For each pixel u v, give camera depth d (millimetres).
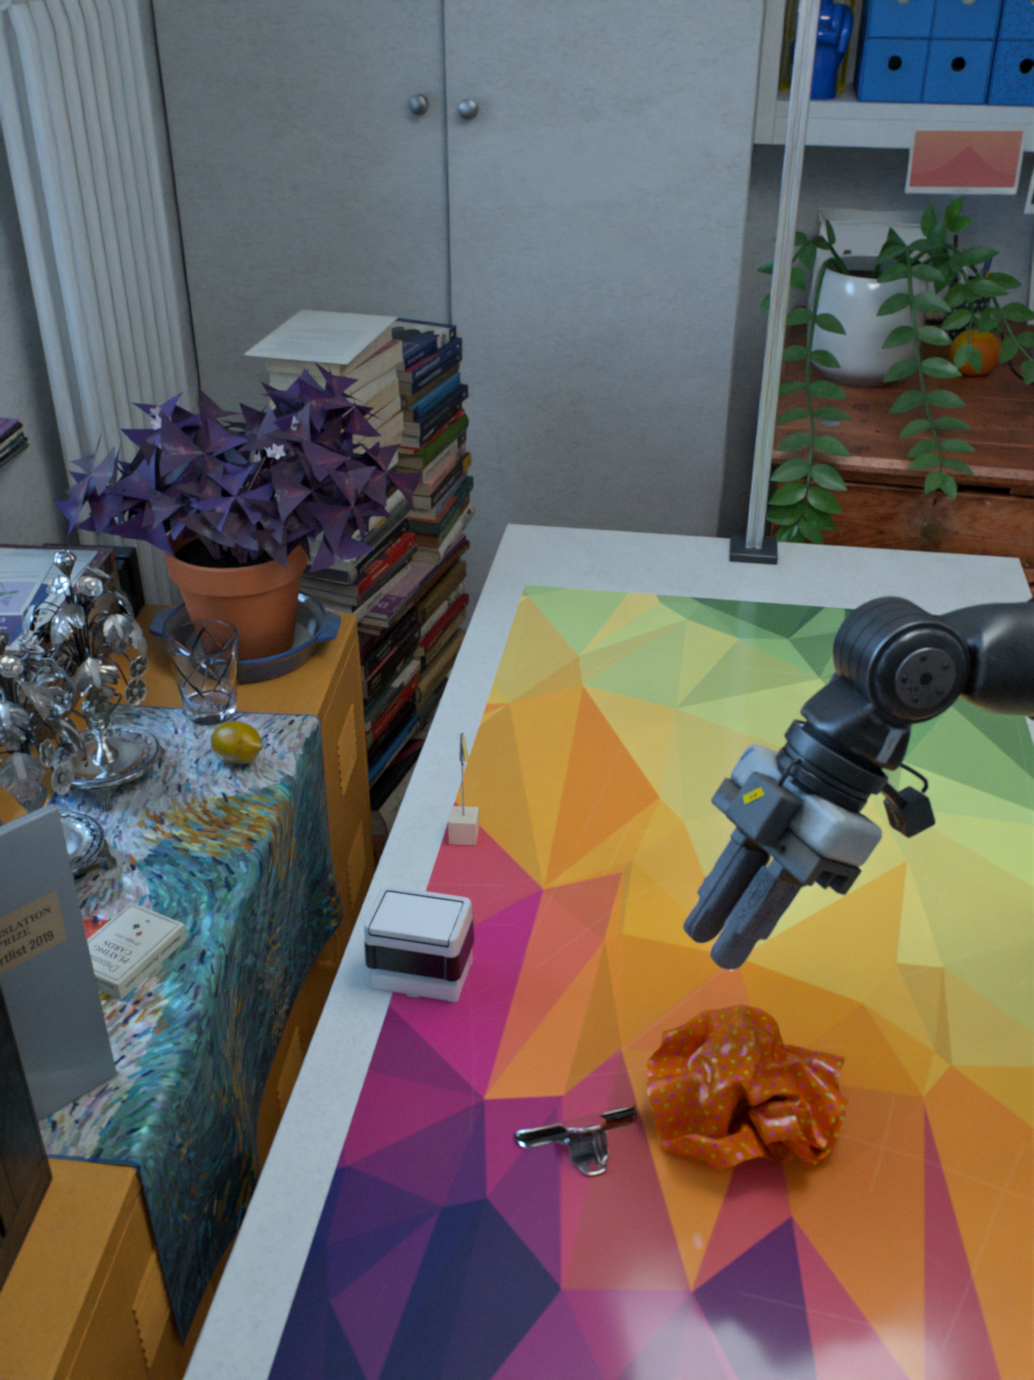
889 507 1987
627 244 2303
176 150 2358
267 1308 847
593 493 2549
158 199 2095
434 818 1270
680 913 1156
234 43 2250
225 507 1582
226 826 1453
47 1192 1061
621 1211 906
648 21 2121
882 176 2477
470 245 2331
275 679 1708
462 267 2352
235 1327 836
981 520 1966
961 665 827
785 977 1091
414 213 2347
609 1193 918
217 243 2432
